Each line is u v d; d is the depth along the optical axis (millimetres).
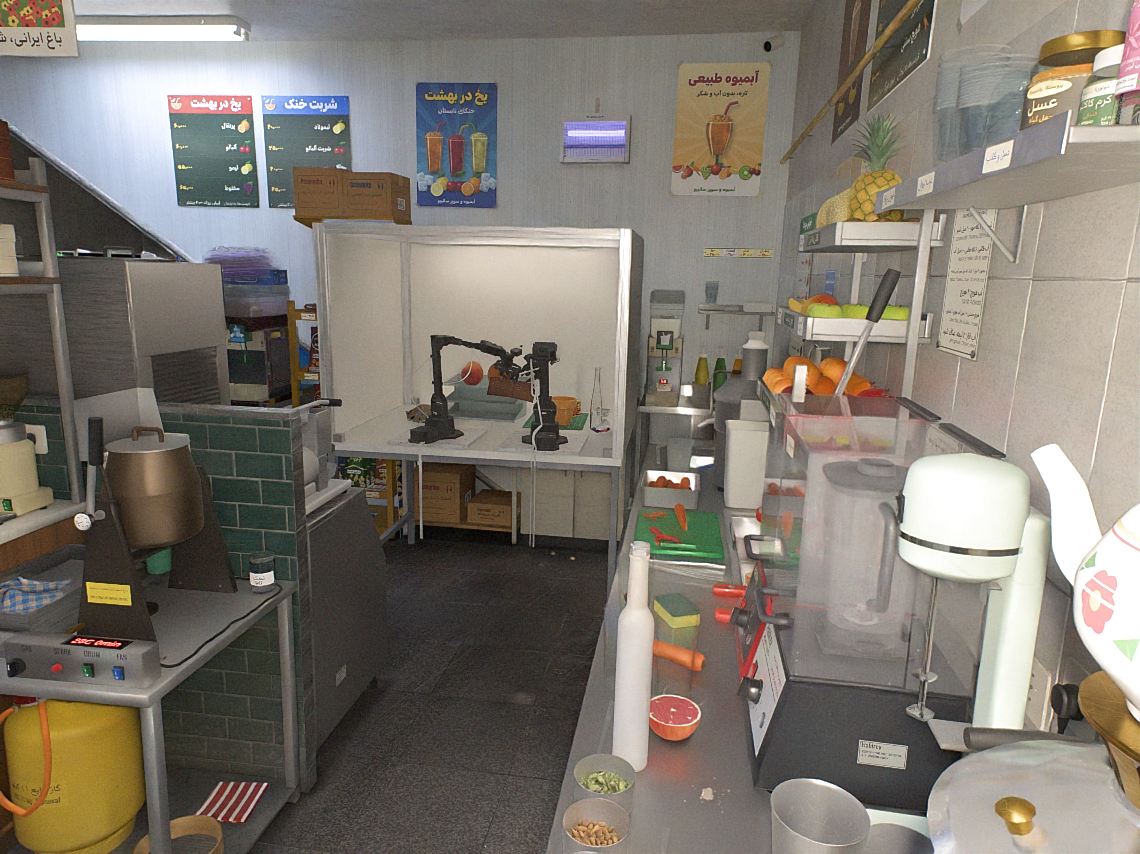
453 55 4497
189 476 1920
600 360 4113
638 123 4409
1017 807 374
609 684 1340
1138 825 359
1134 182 896
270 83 4700
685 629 1552
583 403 4175
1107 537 365
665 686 1339
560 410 3757
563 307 4085
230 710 2369
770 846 978
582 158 4396
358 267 3593
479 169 4602
